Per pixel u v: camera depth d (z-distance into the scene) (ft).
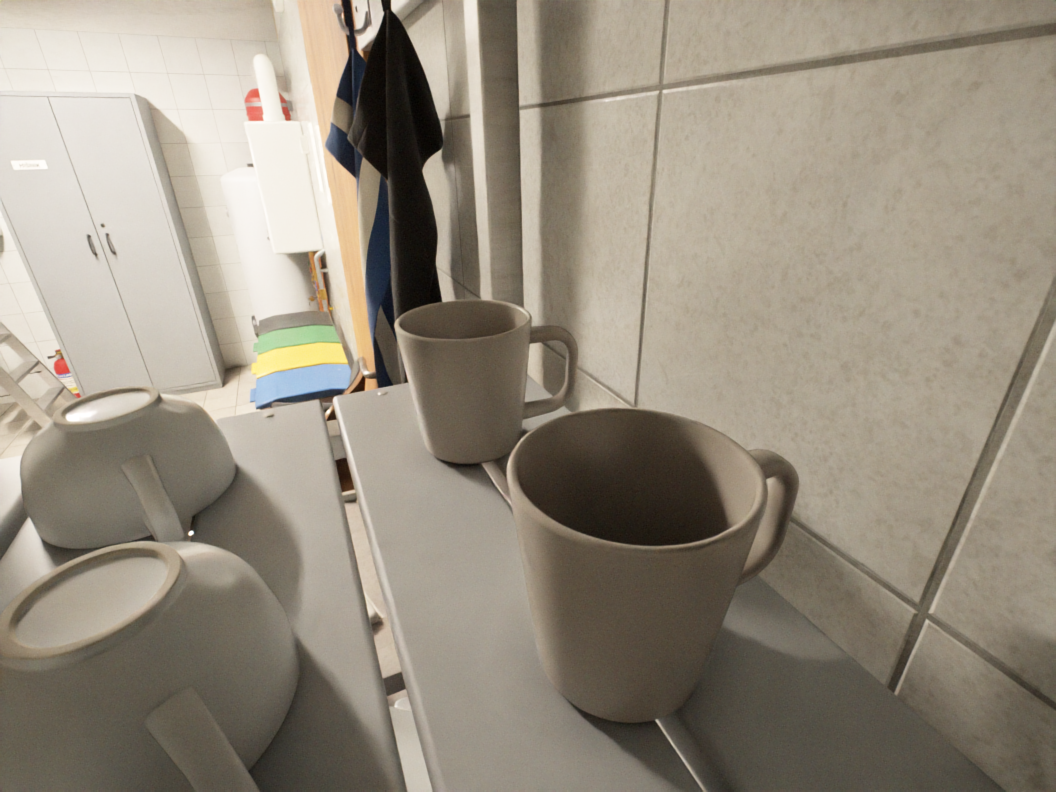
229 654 0.553
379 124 2.040
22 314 11.348
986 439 0.587
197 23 10.753
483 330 1.218
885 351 0.671
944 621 0.669
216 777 0.462
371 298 3.068
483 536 0.912
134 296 10.985
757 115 0.775
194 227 12.044
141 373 11.582
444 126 2.115
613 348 1.270
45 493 0.862
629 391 1.242
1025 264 0.526
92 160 9.888
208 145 11.574
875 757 0.578
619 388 1.281
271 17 11.208
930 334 0.618
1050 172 0.495
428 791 1.518
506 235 1.471
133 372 11.510
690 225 0.947
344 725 0.618
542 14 1.267
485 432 1.071
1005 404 0.564
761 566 0.708
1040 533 0.558
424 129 2.169
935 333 0.613
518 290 1.553
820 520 0.814
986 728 0.648
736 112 0.808
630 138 1.054
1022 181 0.515
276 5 8.068
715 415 0.986
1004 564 0.595
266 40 11.320
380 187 2.869
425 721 0.622
